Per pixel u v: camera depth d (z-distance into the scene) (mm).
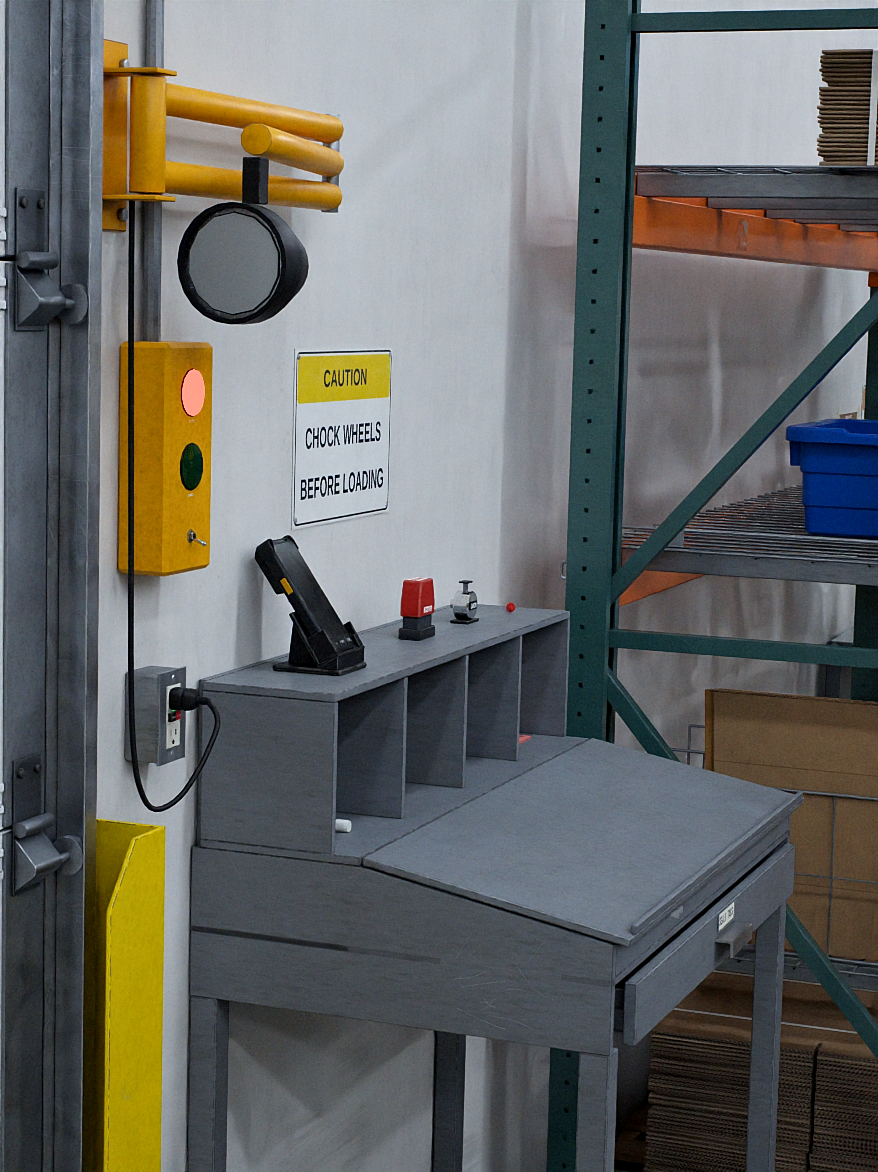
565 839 3292
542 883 3071
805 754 4144
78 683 2656
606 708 4145
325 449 3444
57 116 2583
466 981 3002
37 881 2635
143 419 2856
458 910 2996
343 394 3490
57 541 2645
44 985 2686
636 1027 2974
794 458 4491
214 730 2905
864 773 4114
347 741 3287
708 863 3311
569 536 4115
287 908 3084
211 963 3133
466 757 3723
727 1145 4362
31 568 2591
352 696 3278
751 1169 3850
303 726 3049
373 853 3058
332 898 3059
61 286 2612
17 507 2556
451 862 3085
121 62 2804
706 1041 4350
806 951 4061
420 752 3505
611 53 4000
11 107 2491
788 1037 4356
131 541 2827
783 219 5249
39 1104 2688
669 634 4096
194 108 2837
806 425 4533
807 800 4165
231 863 3107
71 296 2589
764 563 4179
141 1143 2701
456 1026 3013
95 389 2600
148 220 2881
